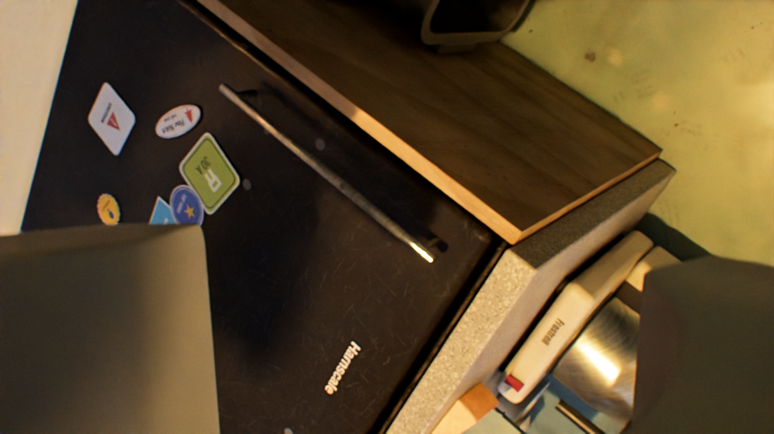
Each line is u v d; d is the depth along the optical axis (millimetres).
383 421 1012
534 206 832
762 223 1196
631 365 958
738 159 1196
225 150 985
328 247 921
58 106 1163
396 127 845
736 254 1226
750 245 1212
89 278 68
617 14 1254
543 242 803
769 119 1161
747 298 54
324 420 983
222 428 1100
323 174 847
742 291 57
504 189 834
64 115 1159
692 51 1202
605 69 1282
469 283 858
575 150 1053
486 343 792
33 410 64
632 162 1123
